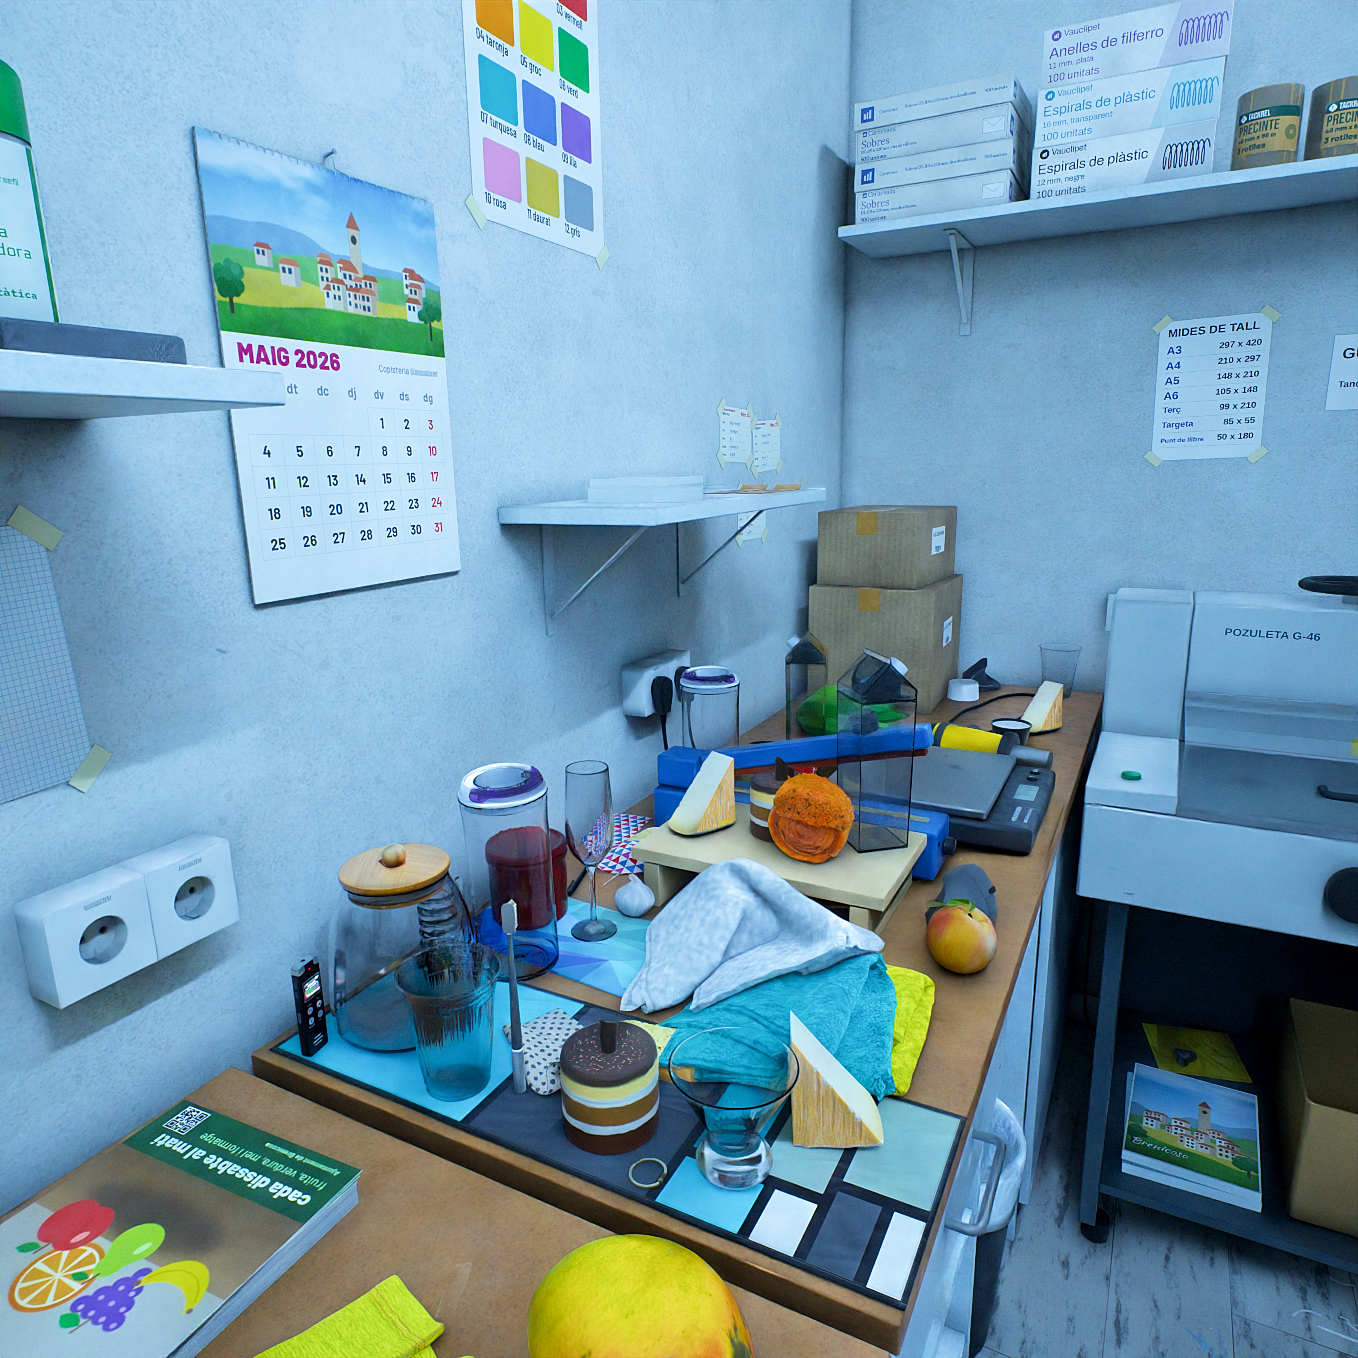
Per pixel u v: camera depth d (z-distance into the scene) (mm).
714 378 1741
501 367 1201
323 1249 699
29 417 710
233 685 896
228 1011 926
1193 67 1733
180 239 809
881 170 1998
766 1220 715
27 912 729
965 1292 1244
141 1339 603
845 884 1099
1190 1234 1781
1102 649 2239
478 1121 829
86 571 765
